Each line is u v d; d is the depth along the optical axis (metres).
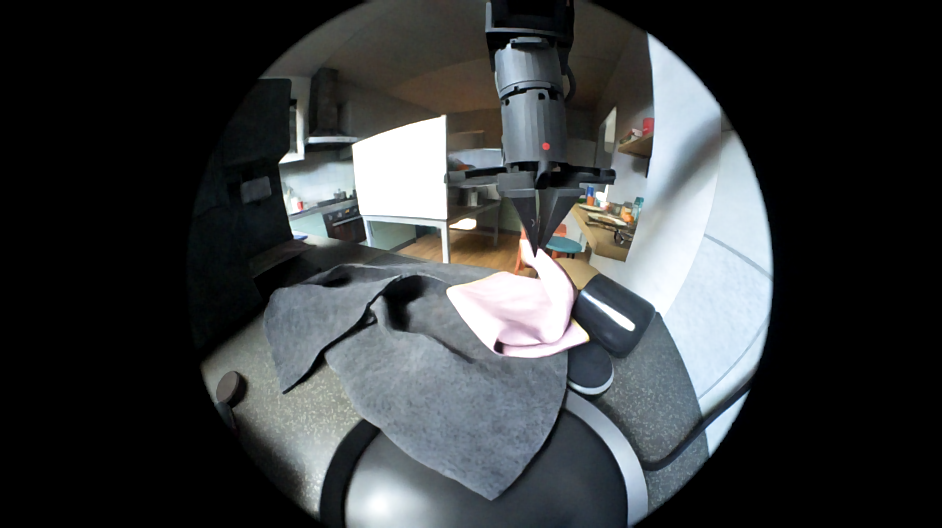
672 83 0.095
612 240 0.461
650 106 0.564
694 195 0.129
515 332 0.135
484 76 1.647
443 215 1.327
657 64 0.102
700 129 0.084
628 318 0.118
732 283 0.069
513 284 0.222
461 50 1.080
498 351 0.128
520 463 0.061
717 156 0.072
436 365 0.103
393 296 0.197
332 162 1.659
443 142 1.051
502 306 0.184
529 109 0.101
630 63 0.576
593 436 0.075
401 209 1.447
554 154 0.118
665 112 0.147
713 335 0.082
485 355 0.126
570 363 0.126
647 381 0.111
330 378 0.113
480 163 2.399
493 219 3.404
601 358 0.126
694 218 0.134
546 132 0.109
